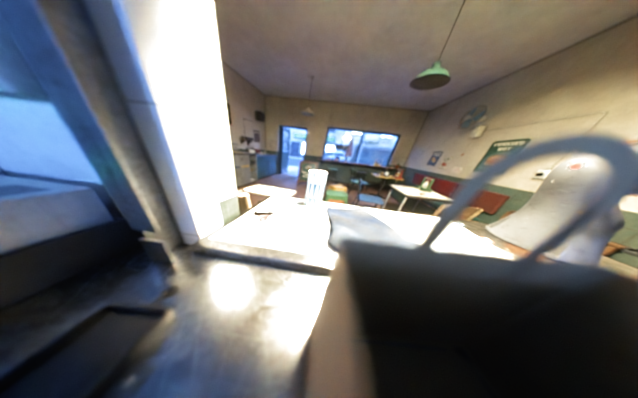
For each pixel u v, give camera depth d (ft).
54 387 0.450
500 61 5.756
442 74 3.620
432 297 0.521
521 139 5.462
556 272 0.426
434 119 11.140
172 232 1.059
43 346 0.504
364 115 12.722
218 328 0.664
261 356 0.592
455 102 9.344
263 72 8.840
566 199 1.346
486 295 0.500
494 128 6.543
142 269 0.904
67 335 0.543
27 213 0.658
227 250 1.031
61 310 0.663
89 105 0.522
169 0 0.651
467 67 6.318
